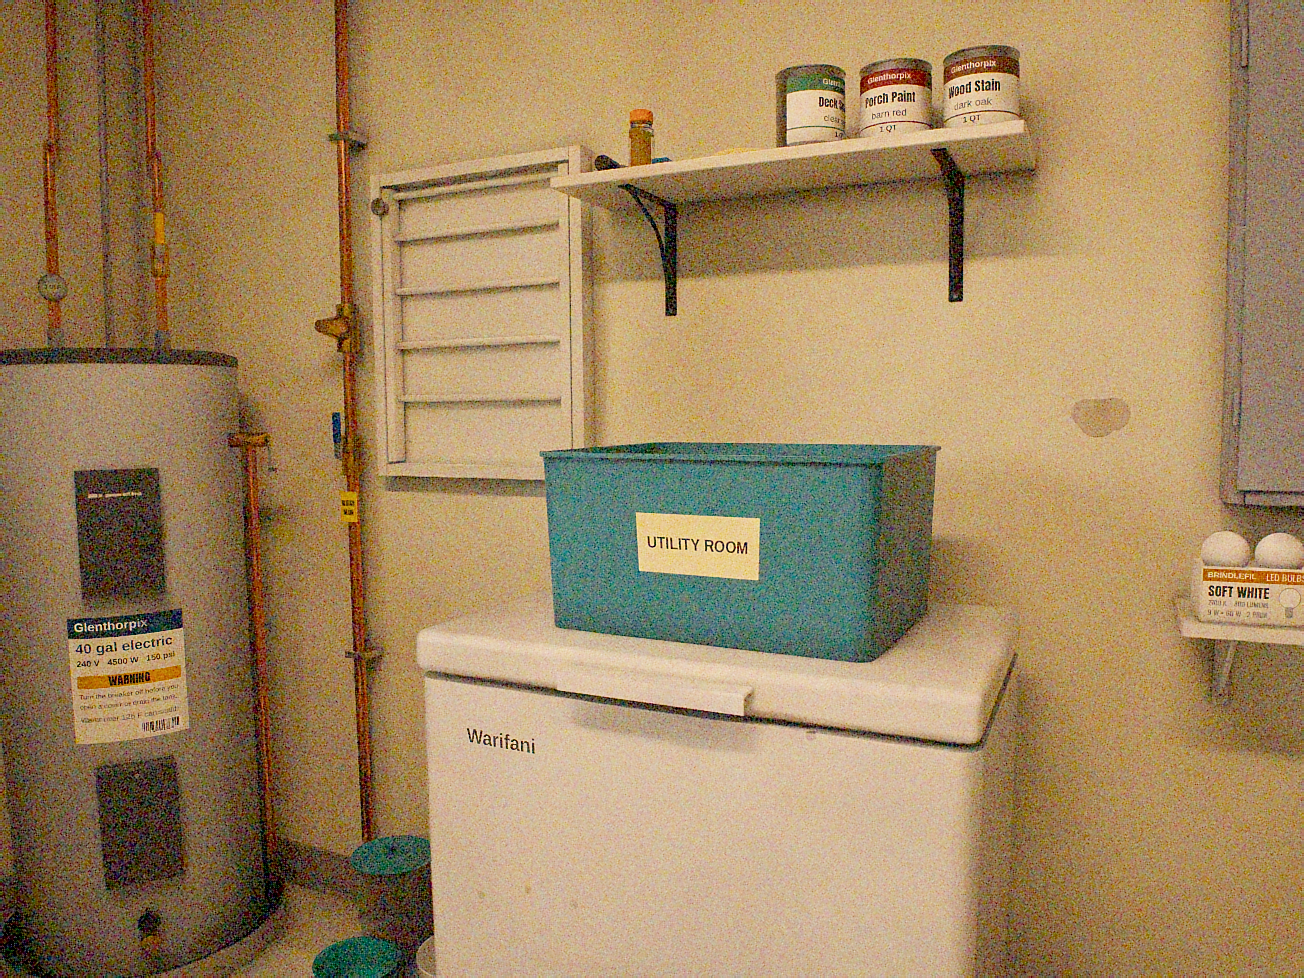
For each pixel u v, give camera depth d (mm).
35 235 2117
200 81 2226
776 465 1137
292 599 2228
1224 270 1365
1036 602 1518
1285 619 1216
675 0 1696
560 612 1306
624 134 1762
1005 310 1502
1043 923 1552
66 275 2188
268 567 2254
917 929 1037
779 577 1151
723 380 1718
